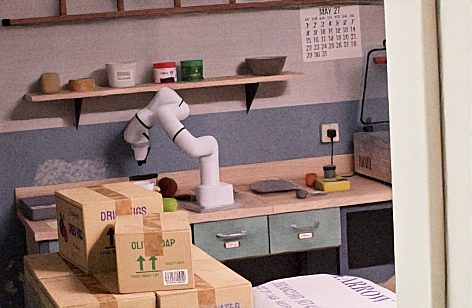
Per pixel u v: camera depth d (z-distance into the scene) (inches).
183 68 211.40
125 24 212.54
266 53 220.69
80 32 210.40
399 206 31.82
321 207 200.80
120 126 214.43
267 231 198.99
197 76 211.24
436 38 28.61
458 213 28.50
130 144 215.33
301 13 221.69
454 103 28.16
